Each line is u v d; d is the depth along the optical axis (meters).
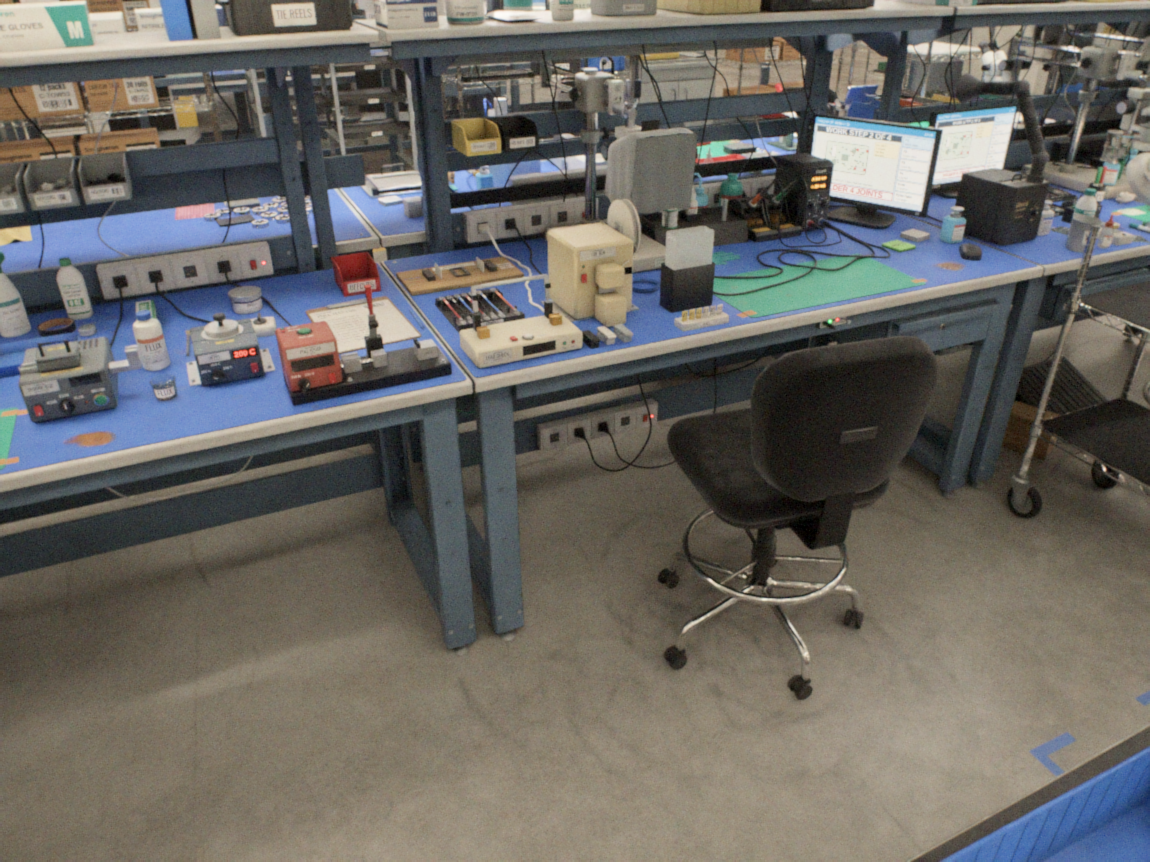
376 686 2.338
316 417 1.852
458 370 2.020
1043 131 3.774
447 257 2.713
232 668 2.394
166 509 2.583
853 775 2.082
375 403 1.896
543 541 2.889
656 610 2.595
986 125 3.258
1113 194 3.281
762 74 6.675
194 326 2.255
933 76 7.333
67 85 4.490
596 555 2.824
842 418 1.840
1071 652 2.428
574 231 2.278
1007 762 2.108
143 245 2.718
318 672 2.382
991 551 2.828
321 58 2.046
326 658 2.428
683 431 2.320
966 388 2.872
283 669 2.391
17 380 1.990
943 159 3.240
